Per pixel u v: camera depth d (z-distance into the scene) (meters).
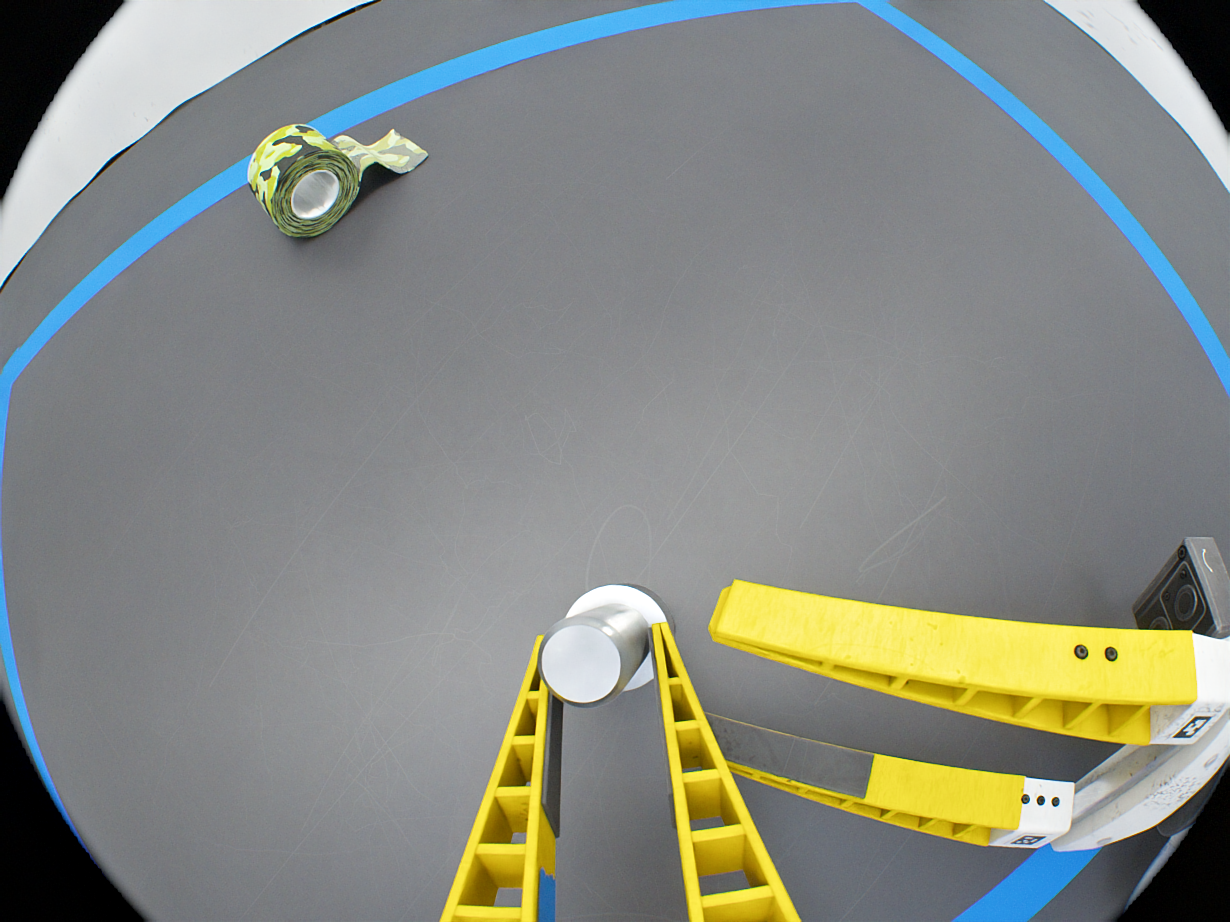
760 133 0.322
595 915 0.173
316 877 0.175
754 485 0.237
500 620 0.220
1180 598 0.130
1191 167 0.360
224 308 0.287
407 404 0.256
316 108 0.363
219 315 0.285
